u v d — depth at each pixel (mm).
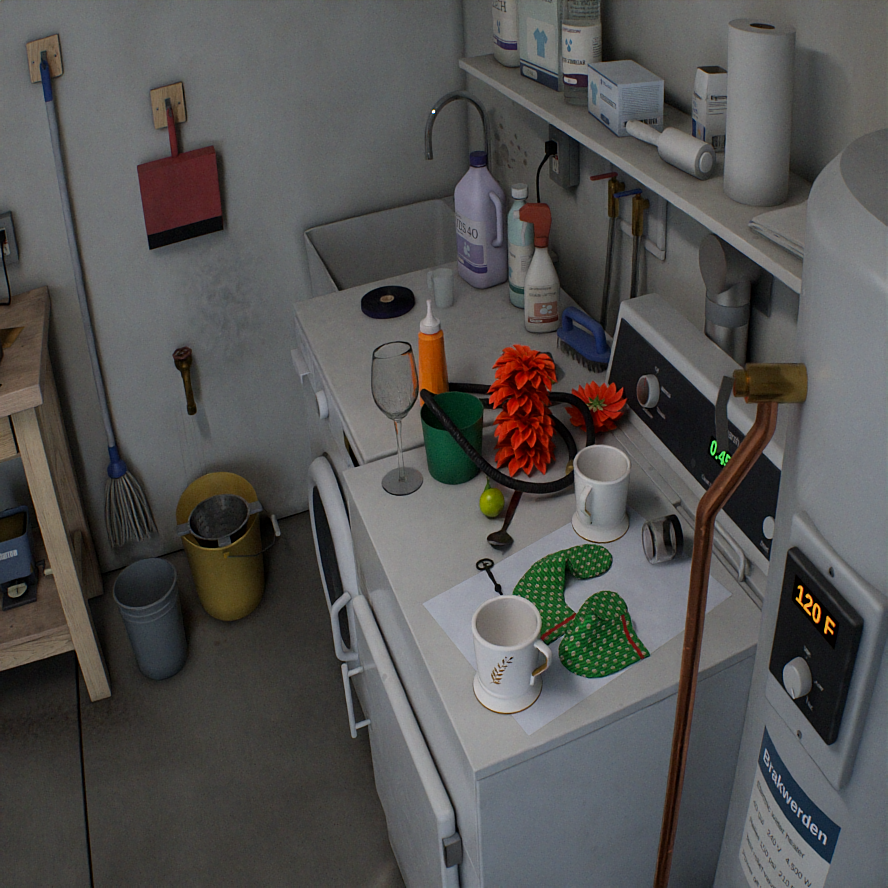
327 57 2765
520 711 1297
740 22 1357
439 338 1848
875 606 757
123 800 2378
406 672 1568
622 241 2186
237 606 2904
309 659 2780
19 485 2899
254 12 2628
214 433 3106
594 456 1607
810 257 823
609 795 1363
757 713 1030
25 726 2586
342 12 2726
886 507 739
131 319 2846
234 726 2584
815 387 824
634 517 1615
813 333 820
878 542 756
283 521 3313
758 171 1385
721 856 1211
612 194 2108
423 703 1481
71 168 2594
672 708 1336
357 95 2847
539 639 1283
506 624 1348
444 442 1683
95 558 3017
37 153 2535
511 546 1582
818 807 901
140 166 2617
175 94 2616
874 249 715
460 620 1452
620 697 1304
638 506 1638
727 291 1676
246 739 2545
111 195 2674
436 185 3063
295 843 2267
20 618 2575
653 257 2062
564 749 1277
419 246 3087
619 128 1694
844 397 769
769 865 1006
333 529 2120
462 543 1597
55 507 2390
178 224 2724
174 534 3192
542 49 1982
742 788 1091
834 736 828
